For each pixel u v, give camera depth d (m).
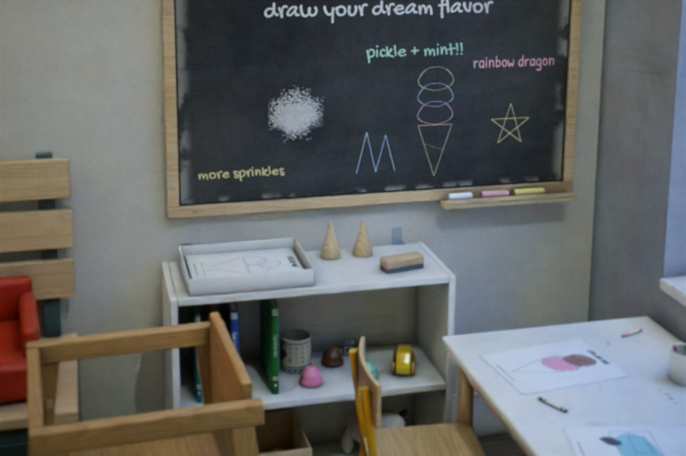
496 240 3.083
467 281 3.086
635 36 2.863
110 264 2.817
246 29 2.755
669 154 2.722
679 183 2.735
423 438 2.568
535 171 3.039
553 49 2.978
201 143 2.785
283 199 2.867
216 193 2.822
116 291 2.836
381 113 2.891
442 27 2.885
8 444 2.381
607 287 3.079
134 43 2.719
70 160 2.738
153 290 2.860
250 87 2.788
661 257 2.782
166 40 2.701
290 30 2.784
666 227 2.752
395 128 2.909
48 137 2.713
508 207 3.071
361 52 2.843
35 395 1.882
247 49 2.766
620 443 2.166
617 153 2.987
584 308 3.200
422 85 2.904
